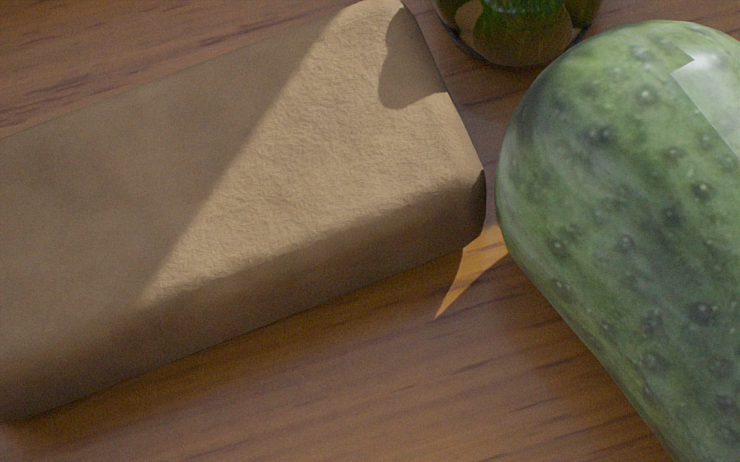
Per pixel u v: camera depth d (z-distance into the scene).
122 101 0.342
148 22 0.380
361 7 0.347
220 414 0.352
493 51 0.362
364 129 0.337
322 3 0.380
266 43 0.345
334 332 0.356
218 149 0.337
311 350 0.355
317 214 0.332
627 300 0.312
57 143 0.339
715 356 0.304
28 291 0.330
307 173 0.335
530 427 0.348
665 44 0.318
